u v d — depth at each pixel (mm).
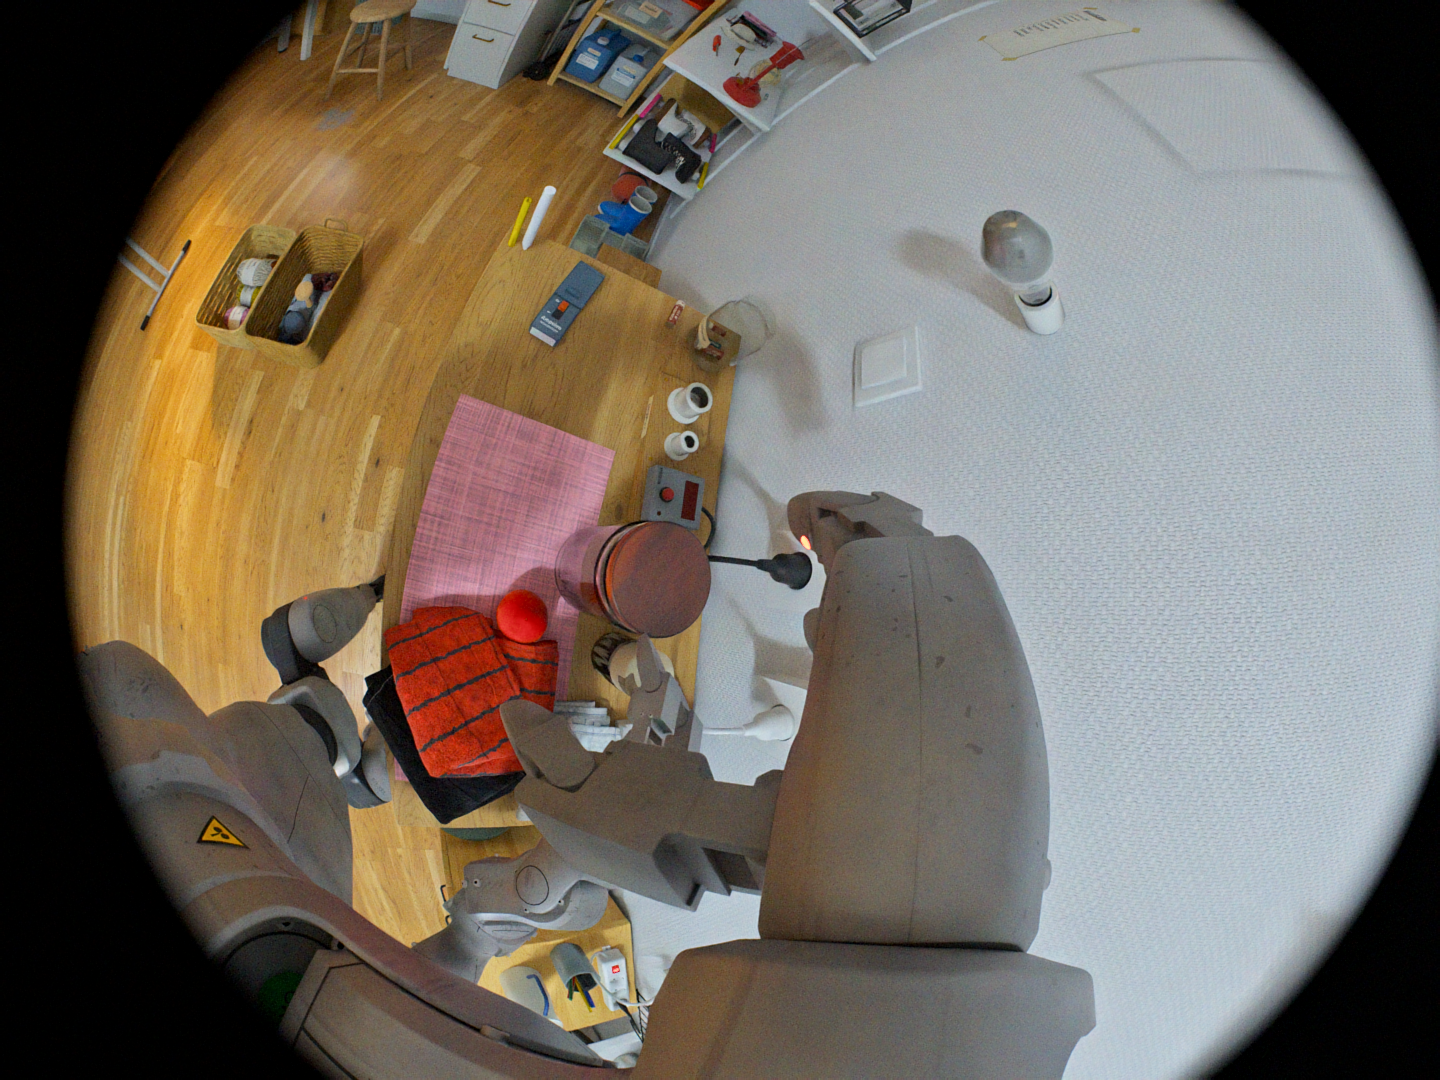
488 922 125
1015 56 260
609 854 52
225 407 351
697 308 825
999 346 314
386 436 787
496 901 134
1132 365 219
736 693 489
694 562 339
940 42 387
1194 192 136
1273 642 111
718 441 581
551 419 412
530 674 342
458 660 282
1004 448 303
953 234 362
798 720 366
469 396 342
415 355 830
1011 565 284
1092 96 189
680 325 538
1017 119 284
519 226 326
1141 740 174
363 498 741
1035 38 217
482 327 346
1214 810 108
